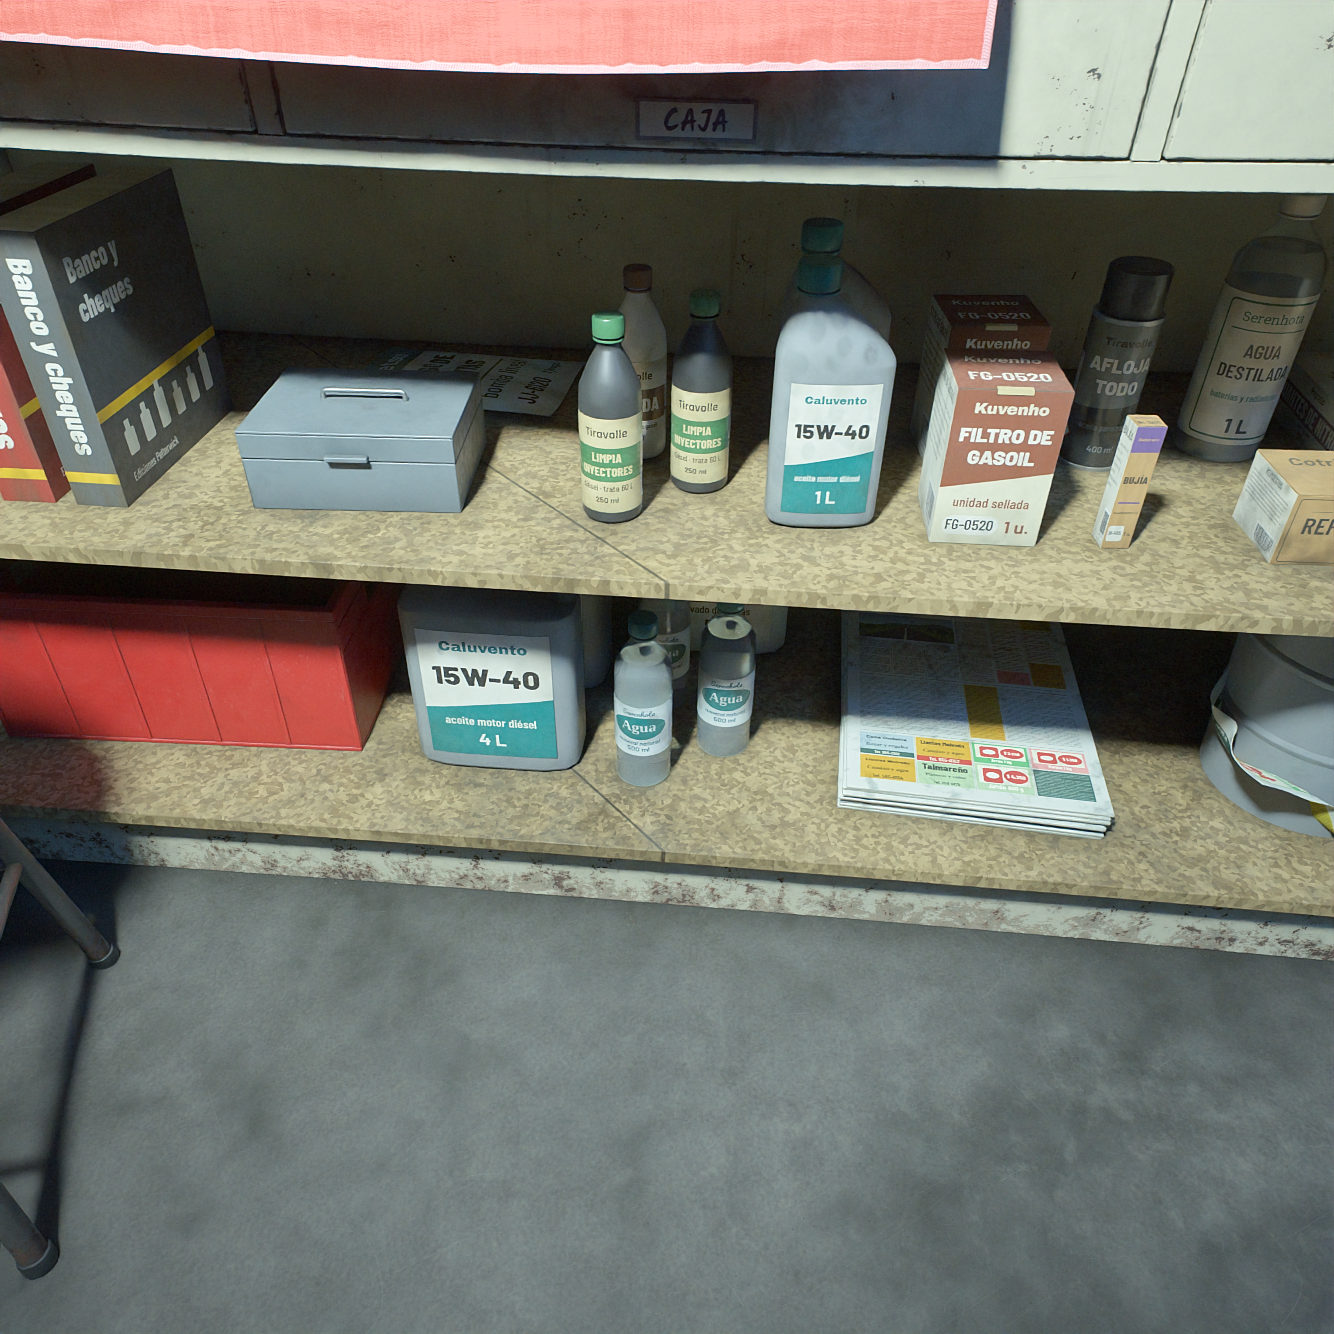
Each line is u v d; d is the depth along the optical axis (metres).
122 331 0.990
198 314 1.119
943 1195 0.955
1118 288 1.006
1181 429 1.134
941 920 1.191
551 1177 0.963
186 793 1.186
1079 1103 1.028
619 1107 1.017
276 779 1.205
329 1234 0.923
